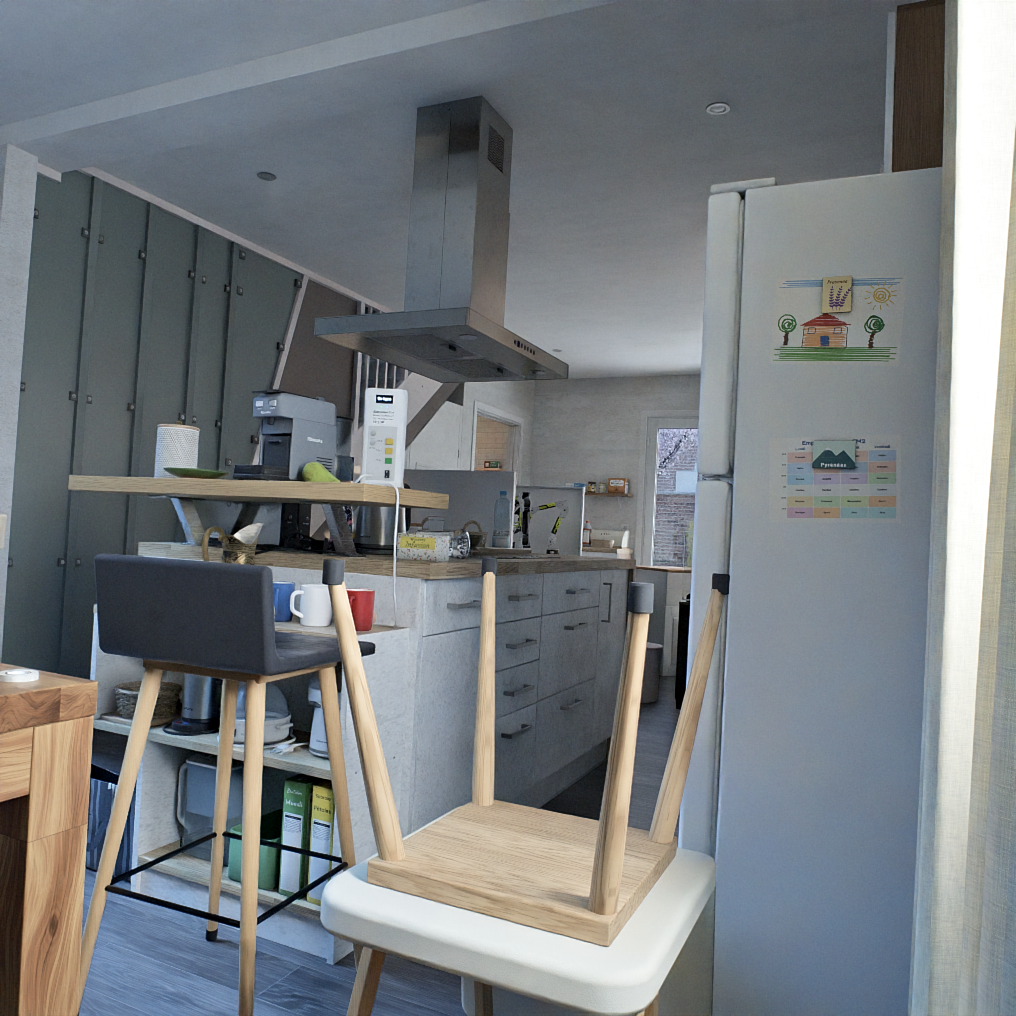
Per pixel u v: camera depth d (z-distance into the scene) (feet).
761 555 4.553
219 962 6.001
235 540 5.529
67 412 12.220
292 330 16.627
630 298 17.831
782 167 11.260
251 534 5.785
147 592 5.003
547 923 3.172
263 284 15.894
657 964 3.025
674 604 20.188
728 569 4.656
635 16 7.669
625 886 3.397
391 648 6.636
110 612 5.130
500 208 10.345
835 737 4.348
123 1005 5.389
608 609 11.369
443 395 22.251
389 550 8.006
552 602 9.489
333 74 8.947
